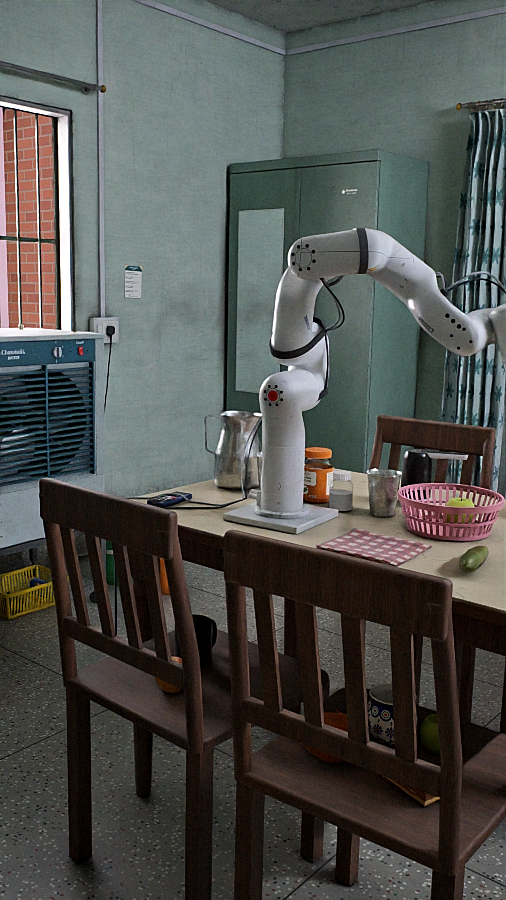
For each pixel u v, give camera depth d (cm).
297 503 188.0
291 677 182.6
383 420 264.5
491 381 410.7
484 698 269.8
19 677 277.2
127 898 178.0
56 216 381.6
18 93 347.2
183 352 440.5
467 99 408.0
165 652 155.9
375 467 266.1
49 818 204.1
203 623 190.5
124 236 400.0
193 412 452.1
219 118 438.3
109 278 396.4
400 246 169.6
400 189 406.6
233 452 215.9
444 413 428.8
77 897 177.9
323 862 190.5
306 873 186.8
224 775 223.8
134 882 182.8
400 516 195.8
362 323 404.8
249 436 205.6
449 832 122.7
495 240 395.9
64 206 376.9
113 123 386.4
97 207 385.7
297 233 421.8
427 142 423.7
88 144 377.3
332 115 456.7
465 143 411.2
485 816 135.4
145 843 195.7
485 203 401.3
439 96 416.8
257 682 179.9
